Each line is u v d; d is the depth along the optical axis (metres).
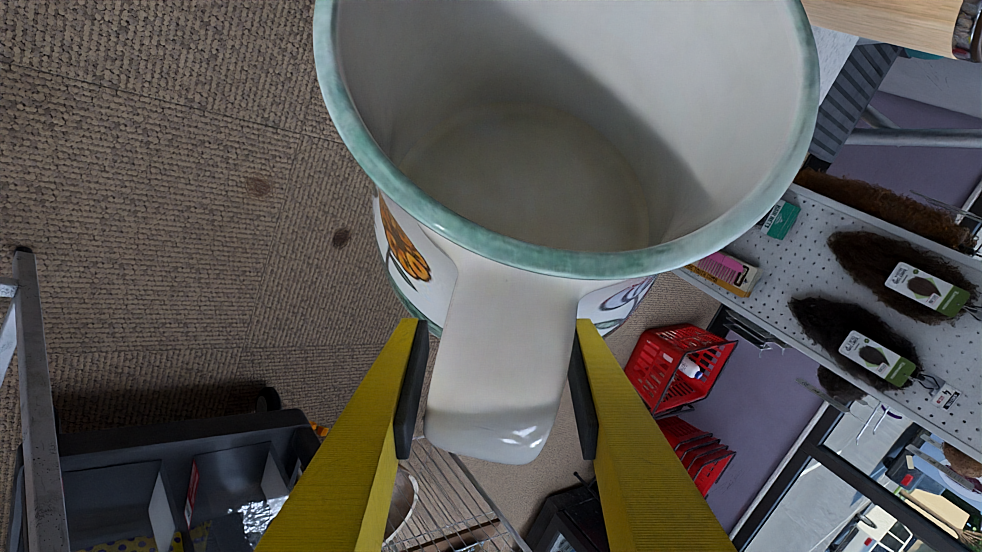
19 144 0.834
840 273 1.378
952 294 1.150
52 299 0.967
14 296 0.816
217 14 0.901
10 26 0.765
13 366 0.984
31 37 0.783
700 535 0.065
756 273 1.476
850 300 1.360
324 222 1.208
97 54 0.836
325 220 1.207
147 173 0.957
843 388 1.393
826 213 1.407
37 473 0.569
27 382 0.664
